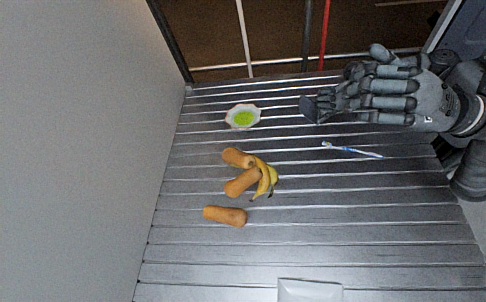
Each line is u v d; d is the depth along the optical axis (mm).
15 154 328
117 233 534
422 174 640
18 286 321
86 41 464
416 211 589
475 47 1060
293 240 595
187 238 638
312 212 628
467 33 1017
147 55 693
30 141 350
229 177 725
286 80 935
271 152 753
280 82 933
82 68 453
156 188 715
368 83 264
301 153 735
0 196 306
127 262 562
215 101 926
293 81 925
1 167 309
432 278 506
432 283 501
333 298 507
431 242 556
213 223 651
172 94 854
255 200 671
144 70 675
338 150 722
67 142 415
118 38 563
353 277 531
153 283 588
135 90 628
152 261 629
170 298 562
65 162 409
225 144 799
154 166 710
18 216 328
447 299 481
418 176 639
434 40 1069
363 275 530
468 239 537
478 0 887
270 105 870
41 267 356
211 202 687
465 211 1275
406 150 688
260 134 801
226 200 684
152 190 692
